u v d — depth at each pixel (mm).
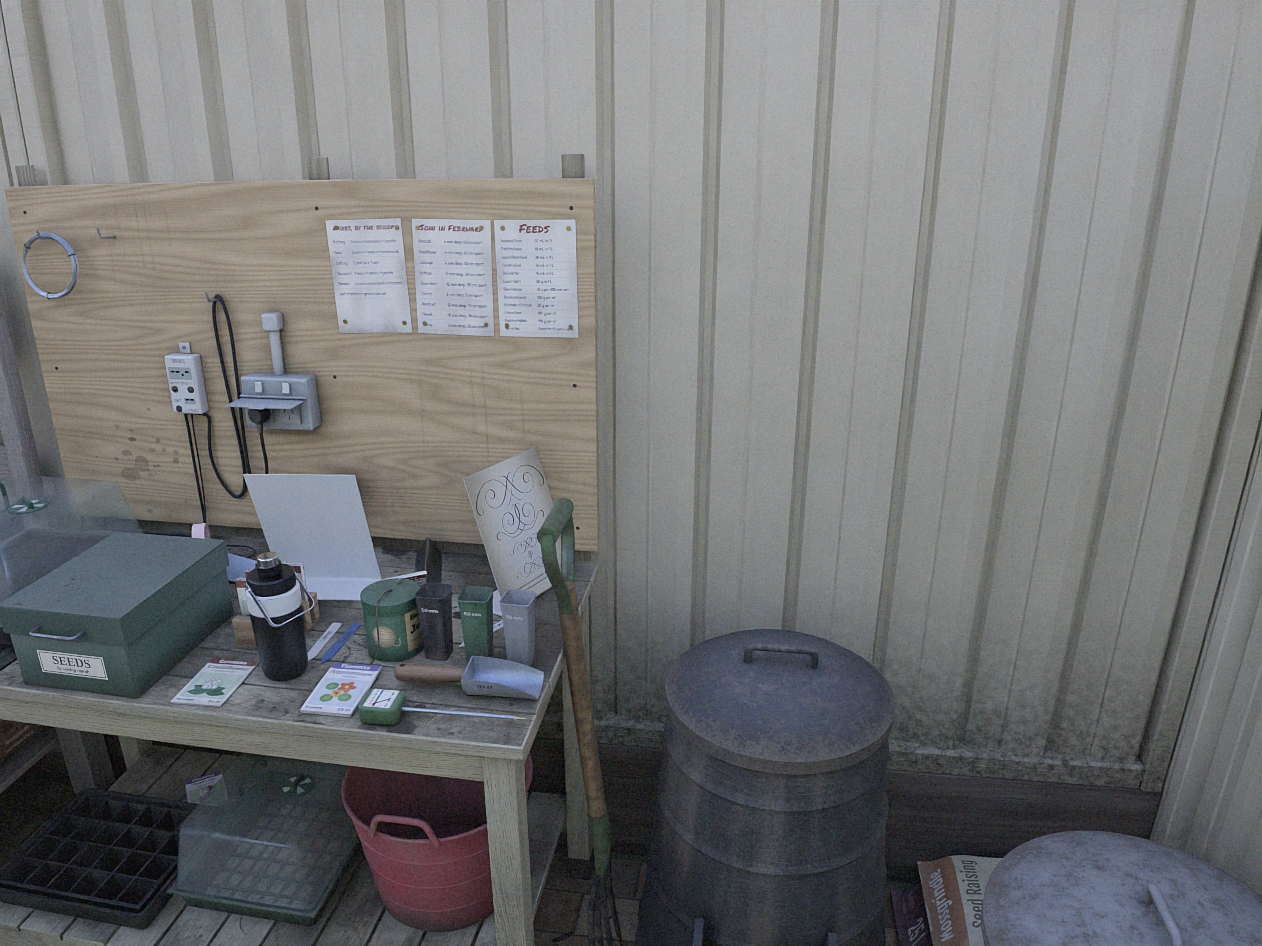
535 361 1637
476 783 1835
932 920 1723
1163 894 1235
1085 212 1478
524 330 1619
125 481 1874
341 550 1656
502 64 1559
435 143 1611
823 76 1486
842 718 1370
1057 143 1453
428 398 1696
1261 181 1402
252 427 1732
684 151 1533
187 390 1739
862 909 1459
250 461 1807
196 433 1805
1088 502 1632
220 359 1727
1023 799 1856
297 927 1618
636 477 1777
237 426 1777
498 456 1715
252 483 1557
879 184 1512
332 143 1641
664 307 1642
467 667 1348
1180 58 1387
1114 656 1745
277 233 1629
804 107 1478
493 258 1583
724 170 1553
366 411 1726
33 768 2307
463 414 1696
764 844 1371
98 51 1629
